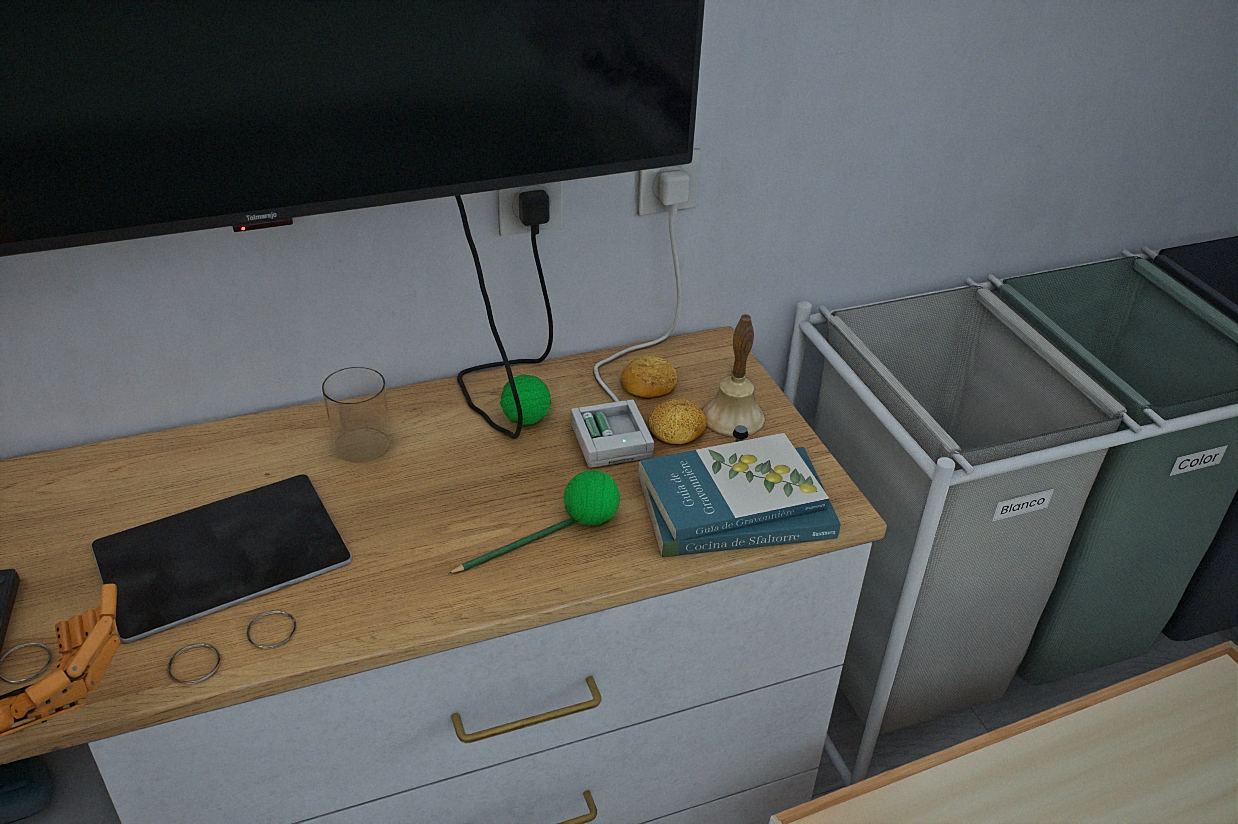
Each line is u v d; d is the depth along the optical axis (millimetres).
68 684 935
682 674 1381
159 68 1040
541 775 1405
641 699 1382
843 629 1445
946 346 1798
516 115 1190
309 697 1173
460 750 1317
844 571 1371
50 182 1067
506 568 1259
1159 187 1825
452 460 1400
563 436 1444
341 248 1384
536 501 1347
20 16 976
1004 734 1498
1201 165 1828
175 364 1400
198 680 1123
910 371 1803
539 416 1433
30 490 1335
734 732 1502
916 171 1628
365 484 1361
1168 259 1827
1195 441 1596
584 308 1567
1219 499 1720
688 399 1514
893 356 1770
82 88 1027
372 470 1381
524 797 1420
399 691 1217
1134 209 1835
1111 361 1934
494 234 1447
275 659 1150
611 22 1165
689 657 1365
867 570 1694
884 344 1748
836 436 1714
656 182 1474
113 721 1089
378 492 1350
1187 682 1593
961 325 1782
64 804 1326
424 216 1397
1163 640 2234
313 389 1492
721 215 1554
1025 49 1566
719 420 1458
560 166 1244
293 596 1217
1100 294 1854
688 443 1441
